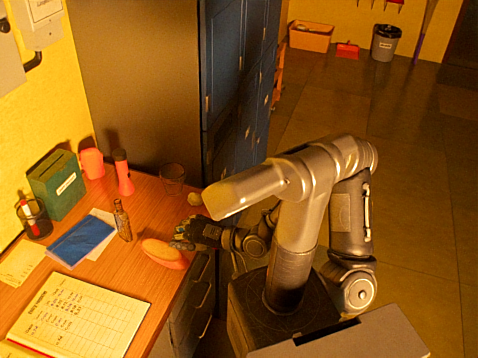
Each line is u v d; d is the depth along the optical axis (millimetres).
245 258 2043
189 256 1108
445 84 3673
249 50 1473
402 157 2753
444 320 1789
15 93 1018
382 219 2285
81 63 1230
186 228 960
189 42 1059
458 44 4519
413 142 2901
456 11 3695
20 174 1108
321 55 4041
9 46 836
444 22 3797
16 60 865
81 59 1220
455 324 1772
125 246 1126
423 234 2203
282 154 468
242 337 636
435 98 3445
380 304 1853
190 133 1262
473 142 2936
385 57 3957
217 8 1067
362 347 489
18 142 1072
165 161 1382
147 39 1096
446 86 3641
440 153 2808
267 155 2714
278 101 3281
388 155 2765
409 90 3537
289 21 4339
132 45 1125
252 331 606
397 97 3423
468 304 1855
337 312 636
